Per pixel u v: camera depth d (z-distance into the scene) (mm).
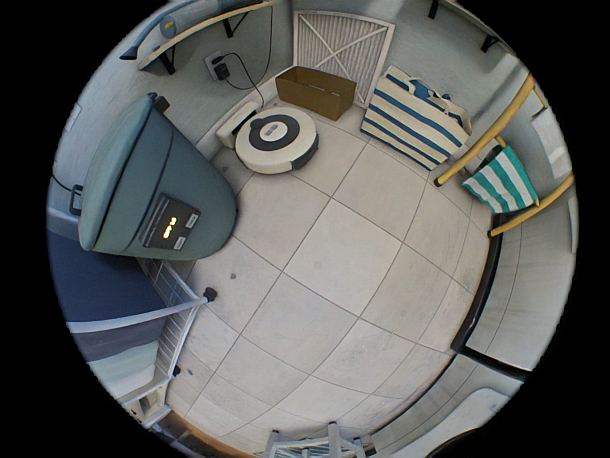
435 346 442
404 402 370
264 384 432
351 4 183
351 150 620
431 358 429
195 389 392
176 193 234
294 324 493
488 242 524
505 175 291
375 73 472
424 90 405
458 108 352
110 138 92
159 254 261
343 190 585
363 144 627
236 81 466
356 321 492
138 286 258
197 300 394
